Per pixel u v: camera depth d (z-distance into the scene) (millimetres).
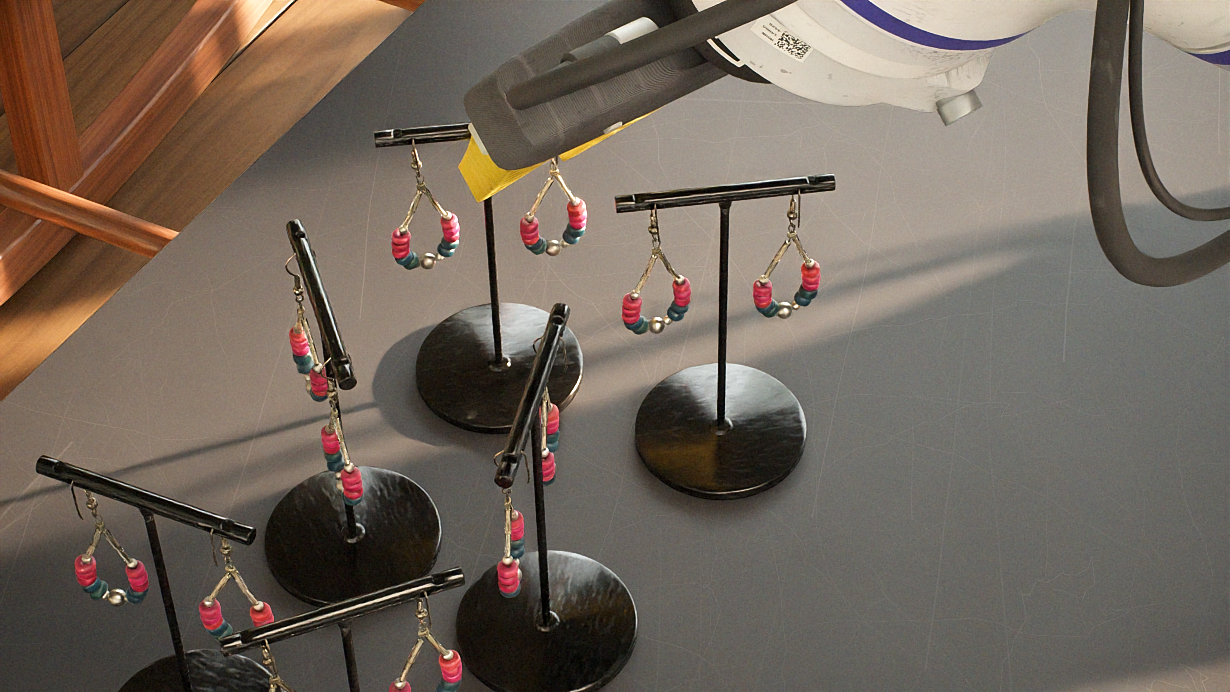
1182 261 686
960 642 880
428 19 1083
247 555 908
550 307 979
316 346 969
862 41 680
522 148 752
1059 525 911
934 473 926
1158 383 951
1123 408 944
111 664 879
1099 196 642
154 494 774
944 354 962
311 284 827
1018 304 977
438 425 944
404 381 957
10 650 884
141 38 2280
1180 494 918
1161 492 919
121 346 970
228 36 2240
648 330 971
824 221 1006
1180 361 958
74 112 2222
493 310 935
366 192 1019
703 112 1045
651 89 746
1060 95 1048
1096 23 613
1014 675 871
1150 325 969
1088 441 934
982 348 963
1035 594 892
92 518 919
